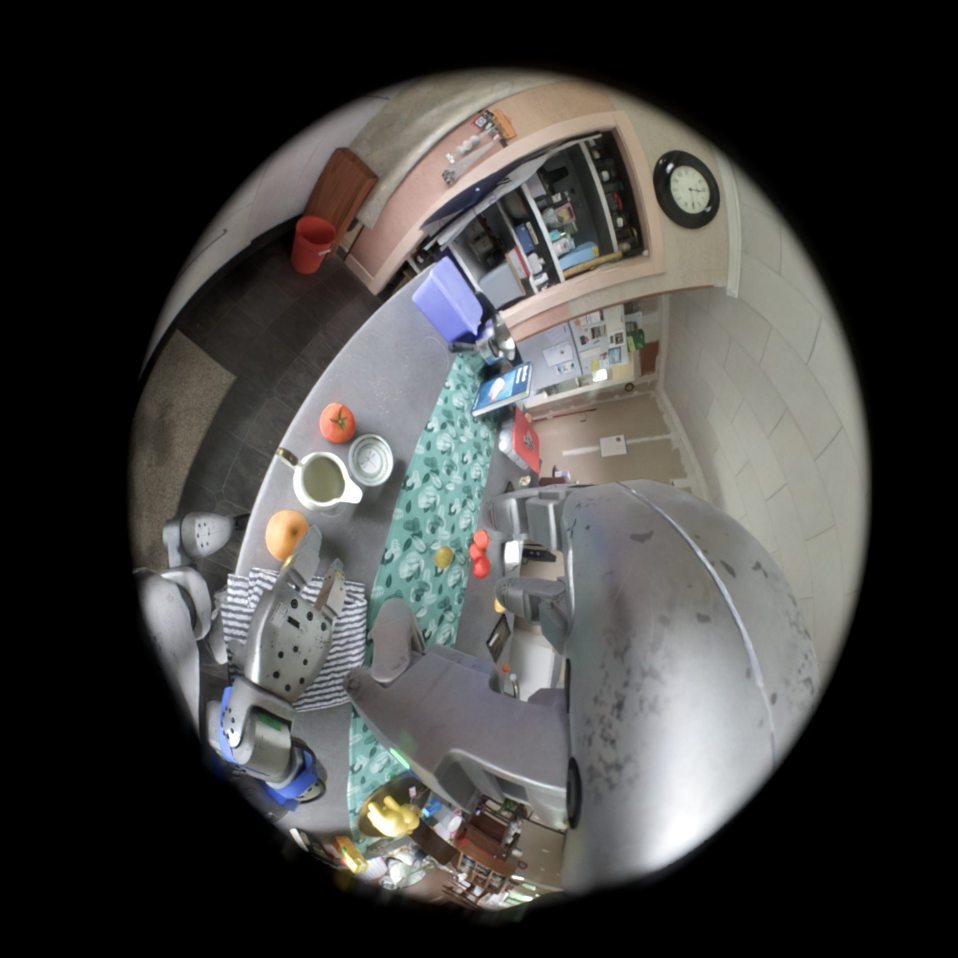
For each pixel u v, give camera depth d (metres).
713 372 1.073
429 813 0.223
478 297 0.612
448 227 0.738
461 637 0.530
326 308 0.795
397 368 0.413
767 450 0.653
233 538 0.441
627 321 1.455
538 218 0.708
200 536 0.141
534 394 4.145
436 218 0.634
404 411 0.432
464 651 0.532
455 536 0.556
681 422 1.963
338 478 0.286
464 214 0.670
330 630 0.143
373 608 0.326
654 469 2.074
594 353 1.617
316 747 0.142
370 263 0.872
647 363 2.078
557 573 2.306
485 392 0.663
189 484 0.253
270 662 0.070
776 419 0.522
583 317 1.358
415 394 0.461
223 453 0.411
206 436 0.326
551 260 1.285
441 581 0.493
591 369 1.782
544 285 1.134
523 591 0.116
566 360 1.766
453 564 0.538
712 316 0.819
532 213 0.958
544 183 0.526
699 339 1.104
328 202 0.373
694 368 1.348
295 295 0.603
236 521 0.456
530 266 1.096
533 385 2.129
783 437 0.488
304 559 0.144
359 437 0.317
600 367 1.734
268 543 0.164
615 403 2.710
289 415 0.701
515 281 1.098
